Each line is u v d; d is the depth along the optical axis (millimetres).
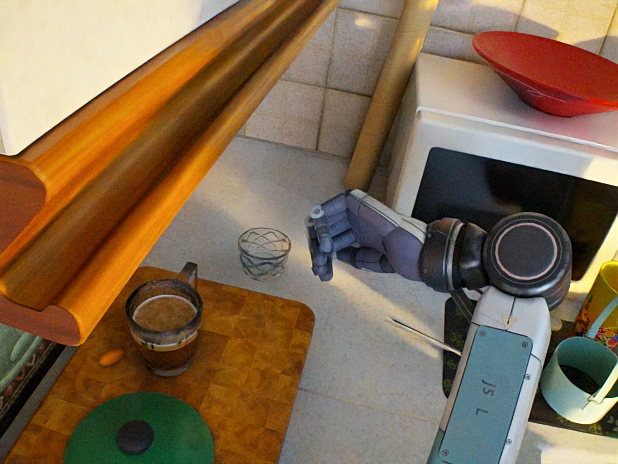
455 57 905
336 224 521
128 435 452
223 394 554
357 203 477
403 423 588
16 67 68
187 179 132
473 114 677
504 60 777
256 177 975
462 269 413
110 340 592
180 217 852
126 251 107
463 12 857
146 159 140
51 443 479
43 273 101
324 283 765
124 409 507
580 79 776
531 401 376
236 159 1019
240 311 655
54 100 79
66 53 79
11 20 65
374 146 901
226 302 665
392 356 668
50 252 105
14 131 71
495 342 376
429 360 669
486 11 847
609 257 714
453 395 377
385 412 598
